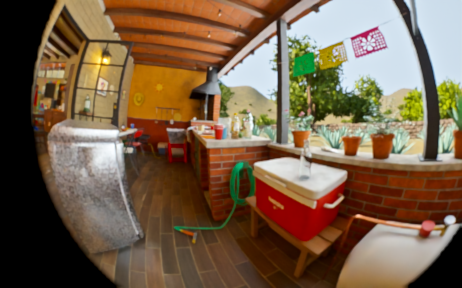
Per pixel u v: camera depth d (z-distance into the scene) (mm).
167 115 3599
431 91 363
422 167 330
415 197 325
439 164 240
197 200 1439
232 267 520
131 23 1460
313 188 542
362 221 560
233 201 1235
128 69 2603
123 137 2534
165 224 815
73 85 619
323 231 557
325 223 575
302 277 410
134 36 1850
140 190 1223
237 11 1768
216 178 1176
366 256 200
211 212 1188
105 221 268
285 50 1564
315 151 1028
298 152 1108
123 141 2397
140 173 1714
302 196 567
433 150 320
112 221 324
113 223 322
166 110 3592
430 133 356
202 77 4298
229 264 547
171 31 2043
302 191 568
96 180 345
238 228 1021
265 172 830
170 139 2801
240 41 2654
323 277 350
